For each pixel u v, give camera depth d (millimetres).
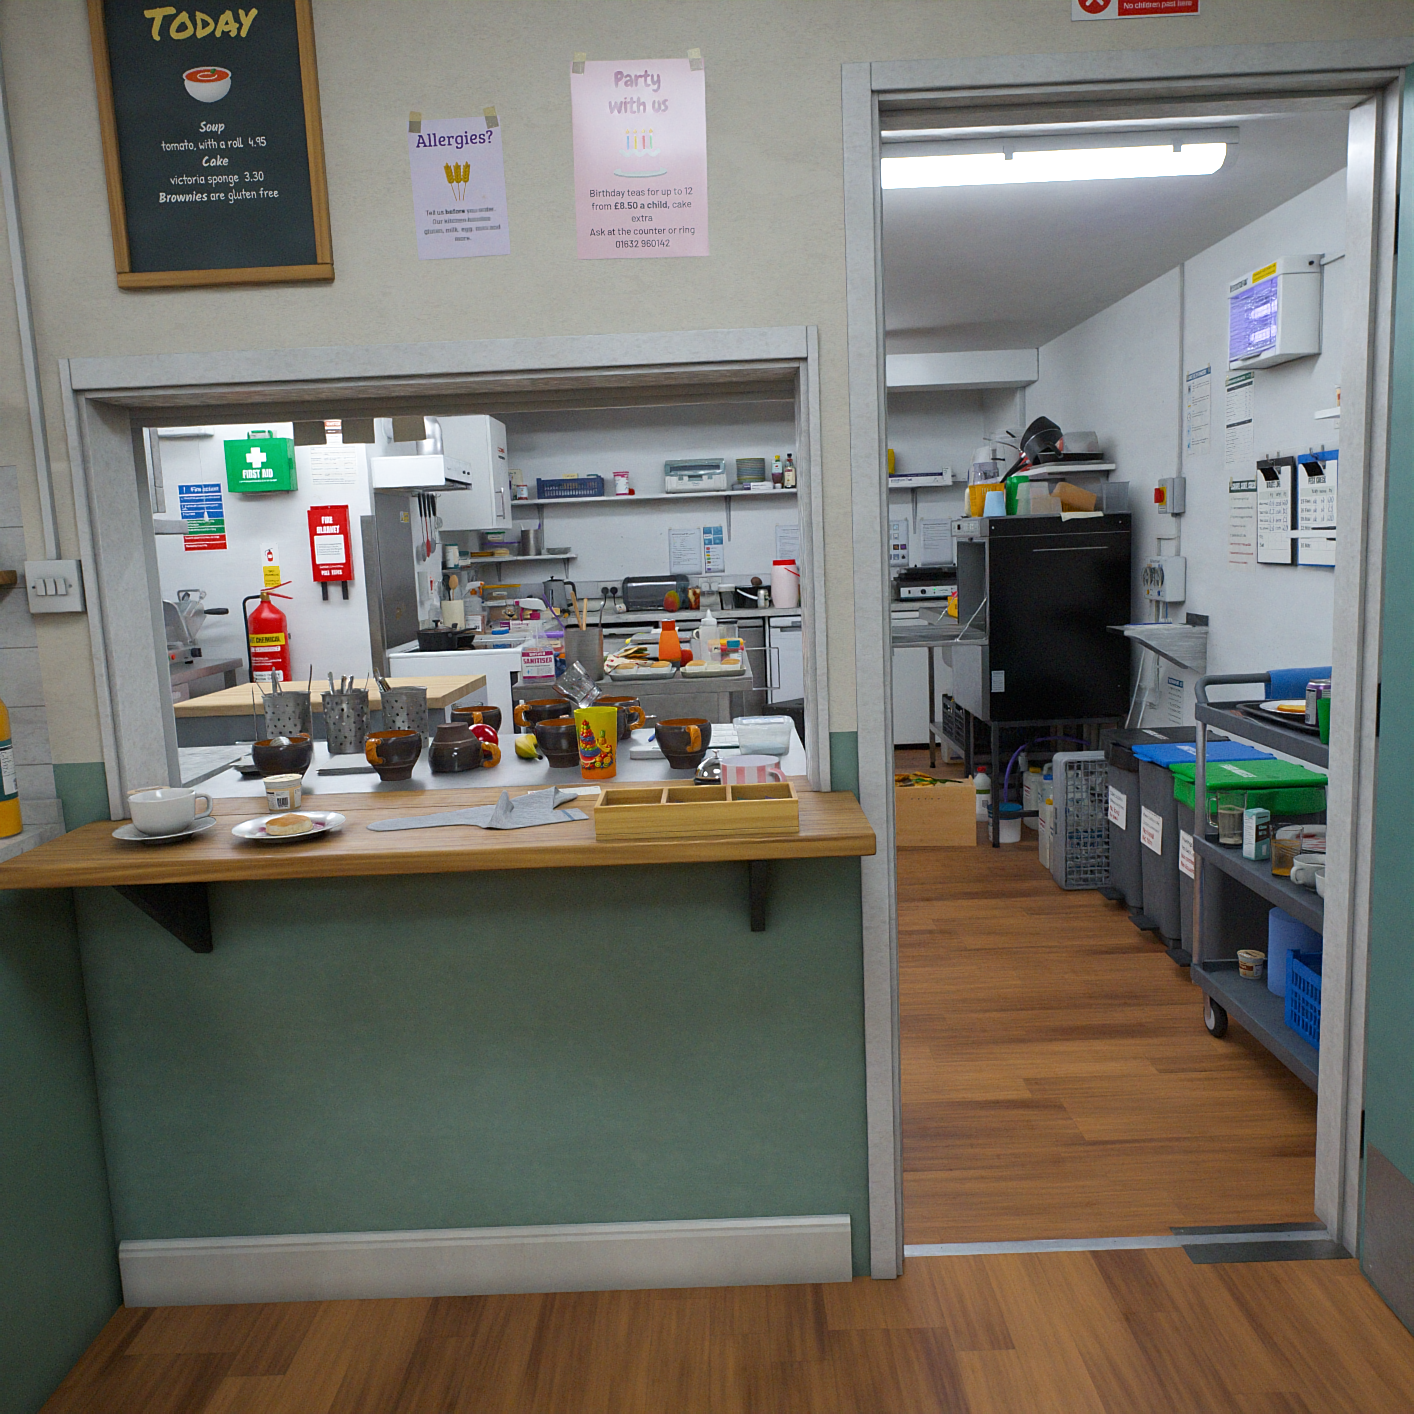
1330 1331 1913
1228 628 3968
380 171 1847
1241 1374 1825
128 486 2025
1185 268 4200
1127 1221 2237
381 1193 2089
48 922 1936
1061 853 4250
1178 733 3968
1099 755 4205
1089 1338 1921
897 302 4722
